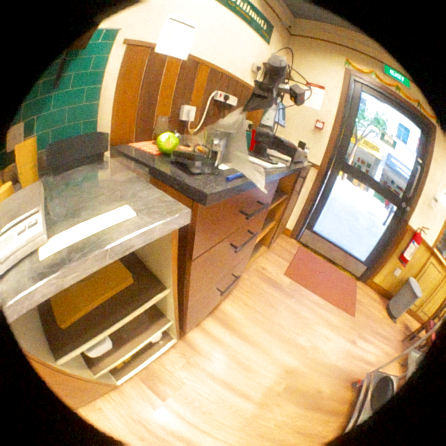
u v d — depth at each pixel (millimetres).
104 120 477
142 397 455
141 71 448
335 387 568
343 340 905
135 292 404
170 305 513
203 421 417
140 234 224
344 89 946
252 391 612
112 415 268
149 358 598
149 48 379
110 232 204
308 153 1429
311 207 1697
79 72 233
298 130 1464
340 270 1642
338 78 919
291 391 602
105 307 333
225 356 792
